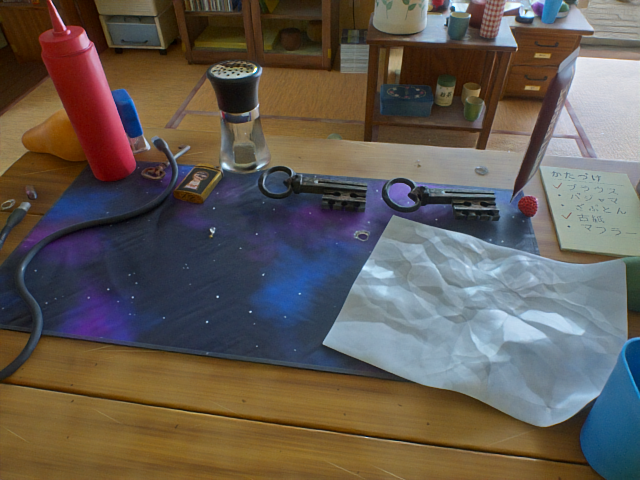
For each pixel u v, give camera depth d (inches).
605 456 11.71
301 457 12.98
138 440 13.36
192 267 18.14
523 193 21.20
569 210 20.21
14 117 82.60
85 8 95.53
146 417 13.86
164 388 14.56
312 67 94.29
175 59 99.58
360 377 14.76
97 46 100.87
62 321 16.34
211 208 20.71
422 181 22.09
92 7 97.76
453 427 13.54
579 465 12.70
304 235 19.37
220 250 18.80
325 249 18.76
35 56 98.80
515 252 18.22
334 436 13.39
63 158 22.85
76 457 13.02
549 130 18.43
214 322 16.24
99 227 19.90
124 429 13.60
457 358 14.87
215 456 13.02
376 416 13.82
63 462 12.92
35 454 13.08
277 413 13.93
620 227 19.38
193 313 16.53
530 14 74.97
